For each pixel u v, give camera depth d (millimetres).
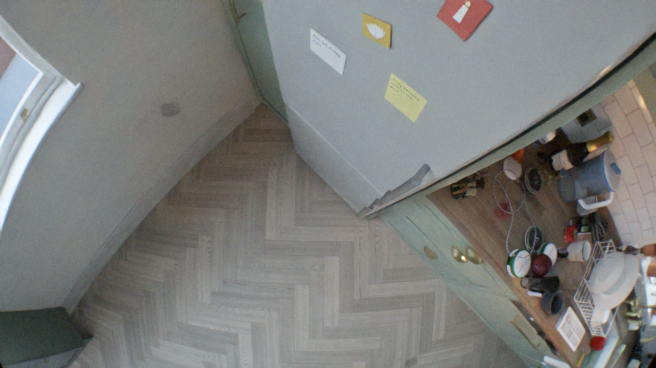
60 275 954
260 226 1530
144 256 1429
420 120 440
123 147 989
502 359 1276
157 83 924
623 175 494
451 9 228
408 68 367
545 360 732
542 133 270
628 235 531
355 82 516
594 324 505
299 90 793
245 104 1588
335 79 570
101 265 1335
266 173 1619
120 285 1351
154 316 1317
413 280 1466
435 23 264
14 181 462
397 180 715
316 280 1455
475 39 236
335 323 1385
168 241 1471
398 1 279
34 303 732
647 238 410
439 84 340
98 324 1227
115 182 1077
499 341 1325
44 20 305
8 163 460
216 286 1415
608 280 452
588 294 583
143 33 690
